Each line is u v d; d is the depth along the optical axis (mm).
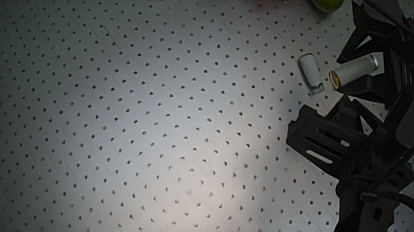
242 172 520
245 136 535
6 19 564
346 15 616
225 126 537
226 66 563
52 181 496
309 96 560
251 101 551
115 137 522
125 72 550
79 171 504
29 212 479
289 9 602
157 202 501
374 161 237
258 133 538
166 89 547
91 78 544
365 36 361
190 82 552
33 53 549
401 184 288
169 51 564
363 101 565
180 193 506
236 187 514
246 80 559
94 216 488
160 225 492
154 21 577
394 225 510
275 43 581
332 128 271
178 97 545
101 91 539
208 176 516
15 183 496
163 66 557
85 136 519
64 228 479
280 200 513
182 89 548
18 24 563
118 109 533
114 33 567
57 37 559
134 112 534
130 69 552
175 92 546
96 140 518
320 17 603
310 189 520
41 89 533
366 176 250
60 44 556
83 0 582
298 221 506
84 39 561
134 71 551
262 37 582
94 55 554
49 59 548
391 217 230
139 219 492
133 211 494
